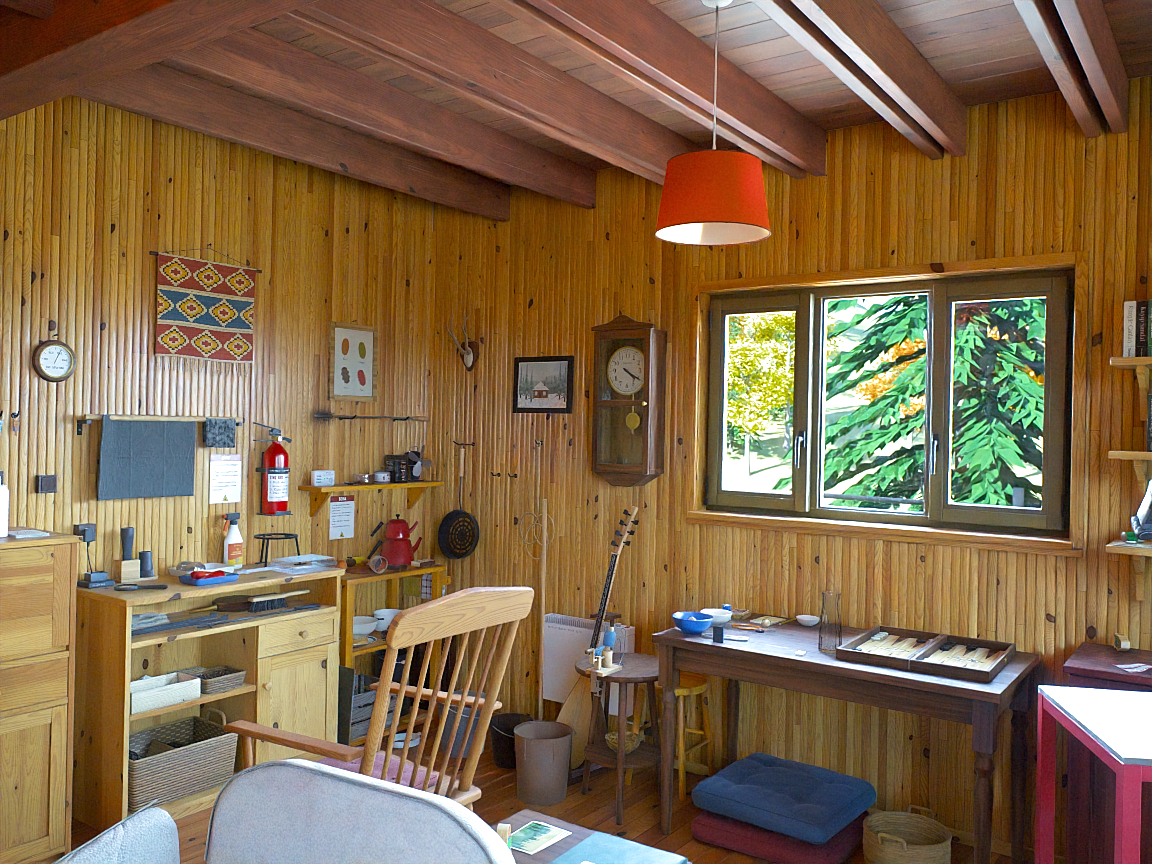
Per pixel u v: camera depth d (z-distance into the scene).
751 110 3.231
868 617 3.671
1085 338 3.228
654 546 4.243
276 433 4.168
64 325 3.514
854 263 3.723
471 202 4.525
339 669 4.188
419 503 5.036
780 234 3.908
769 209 3.936
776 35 2.889
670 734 3.457
